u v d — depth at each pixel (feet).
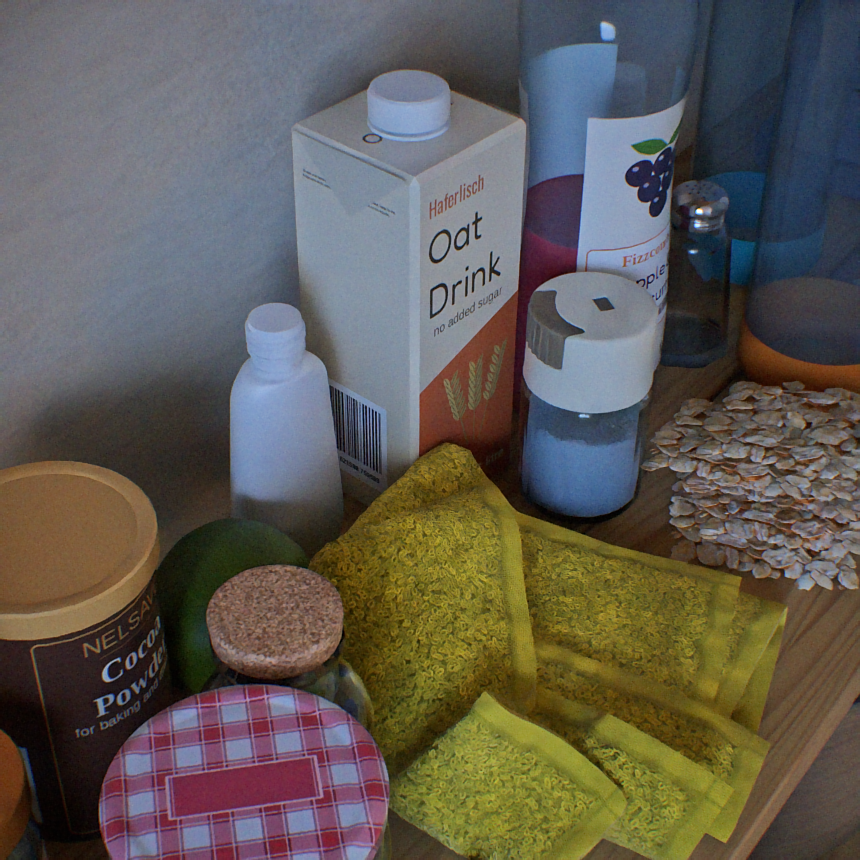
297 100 2.357
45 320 2.088
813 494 2.247
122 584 1.746
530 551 2.273
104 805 1.509
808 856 3.276
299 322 2.083
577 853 1.890
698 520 2.431
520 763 1.933
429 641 2.039
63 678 1.783
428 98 2.086
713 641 2.157
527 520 2.313
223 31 2.161
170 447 2.425
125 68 2.032
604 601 2.206
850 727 3.029
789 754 2.085
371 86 2.114
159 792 1.518
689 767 1.905
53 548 1.792
